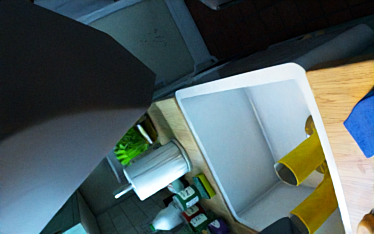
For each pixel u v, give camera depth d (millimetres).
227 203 1077
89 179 2100
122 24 2194
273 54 709
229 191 1050
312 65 462
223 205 1094
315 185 968
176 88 1746
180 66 2379
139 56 2249
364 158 405
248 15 1814
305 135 900
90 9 3693
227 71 809
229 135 1047
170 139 1258
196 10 2291
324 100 432
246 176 1076
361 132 359
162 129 1288
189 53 2409
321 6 1306
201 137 1007
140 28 2250
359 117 351
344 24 1045
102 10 2118
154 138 1373
